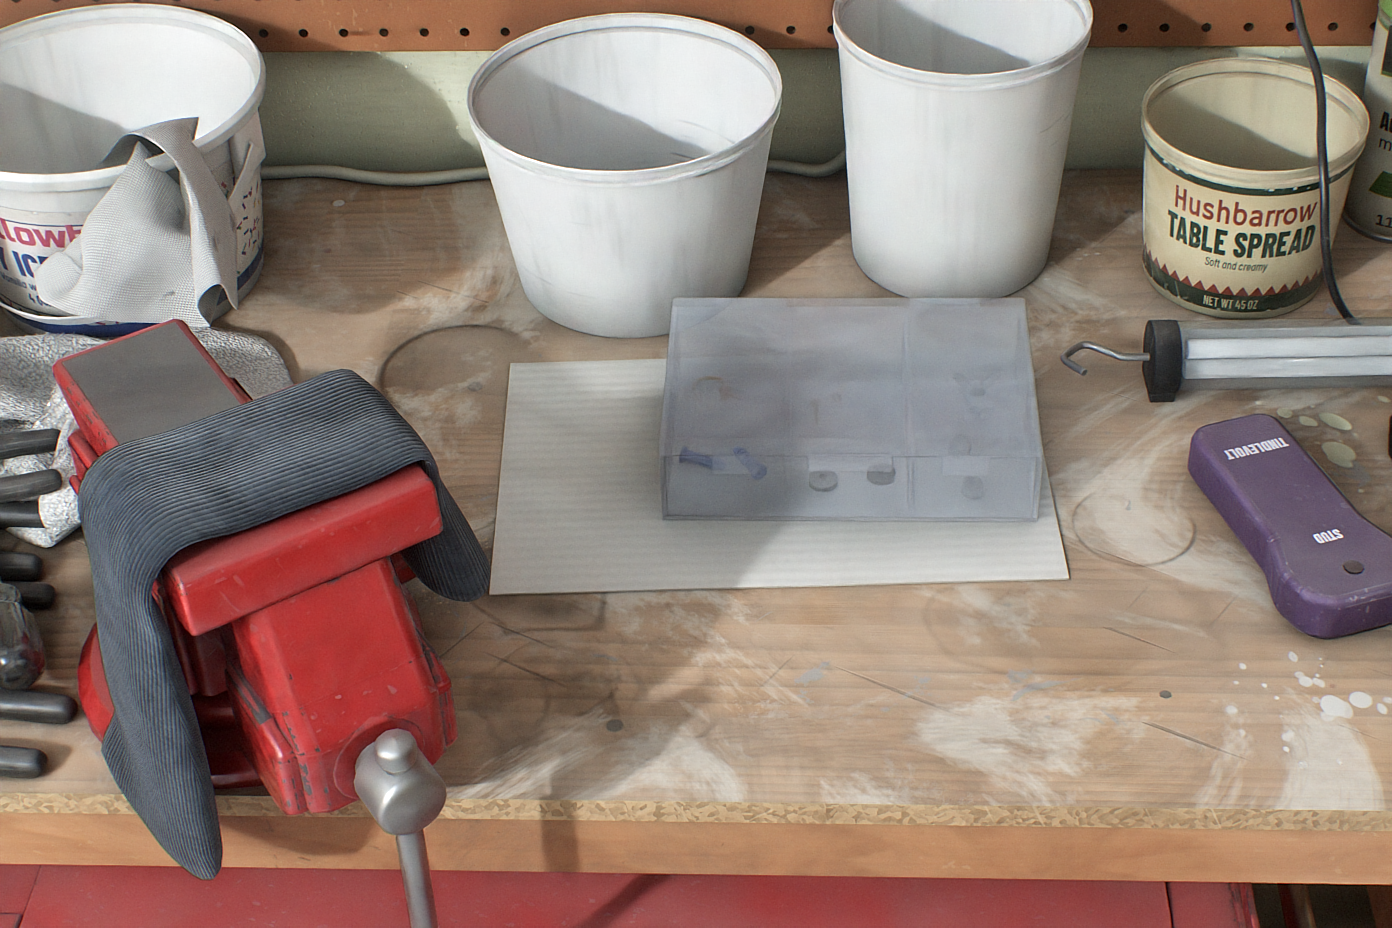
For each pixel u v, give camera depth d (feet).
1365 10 4.457
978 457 4.043
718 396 4.208
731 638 3.706
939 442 4.080
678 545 3.884
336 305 4.488
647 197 4.096
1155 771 3.447
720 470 4.038
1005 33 4.472
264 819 3.505
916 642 3.685
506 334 4.393
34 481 3.873
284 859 3.564
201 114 4.650
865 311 4.414
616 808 3.448
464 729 3.564
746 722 3.556
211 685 3.442
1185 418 4.119
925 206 4.266
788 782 3.454
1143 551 3.840
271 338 4.408
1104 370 4.240
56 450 3.956
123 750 3.419
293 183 4.851
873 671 3.636
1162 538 3.864
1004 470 4.013
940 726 3.536
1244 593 3.751
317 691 3.124
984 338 4.331
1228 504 3.839
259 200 4.473
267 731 3.135
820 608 3.756
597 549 3.882
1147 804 3.396
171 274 4.075
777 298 4.458
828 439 4.098
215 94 4.598
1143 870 3.485
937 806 3.411
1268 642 3.658
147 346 3.677
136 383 3.600
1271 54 4.619
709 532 3.908
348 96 4.784
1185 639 3.670
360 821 3.498
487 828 3.494
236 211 4.355
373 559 3.135
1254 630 3.681
